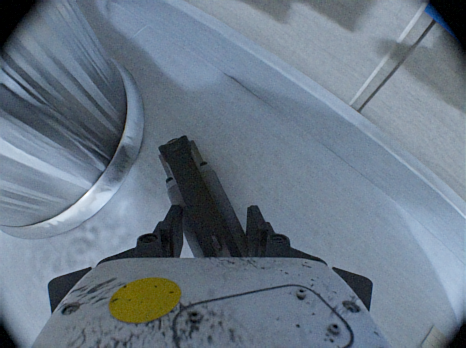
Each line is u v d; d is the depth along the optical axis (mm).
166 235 125
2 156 106
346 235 198
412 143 171
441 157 159
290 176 212
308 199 206
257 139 221
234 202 206
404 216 202
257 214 147
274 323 57
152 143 220
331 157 216
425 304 182
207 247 145
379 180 198
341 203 205
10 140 106
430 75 123
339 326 56
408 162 162
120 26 259
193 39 225
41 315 181
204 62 243
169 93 233
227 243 146
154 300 64
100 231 200
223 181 211
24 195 138
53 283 90
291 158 216
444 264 191
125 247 196
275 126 224
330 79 182
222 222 150
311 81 179
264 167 214
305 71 194
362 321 60
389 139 167
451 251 193
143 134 222
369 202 205
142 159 216
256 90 224
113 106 181
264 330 55
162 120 226
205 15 197
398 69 136
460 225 161
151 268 82
